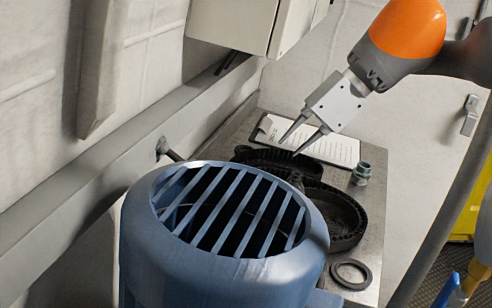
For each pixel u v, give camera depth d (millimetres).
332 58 1372
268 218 594
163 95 732
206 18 699
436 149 1381
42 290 518
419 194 1460
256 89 1464
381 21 740
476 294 2086
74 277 605
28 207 414
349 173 1198
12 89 363
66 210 439
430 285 2114
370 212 1044
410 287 435
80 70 466
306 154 1234
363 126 1429
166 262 388
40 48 386
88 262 640
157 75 681
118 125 609
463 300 307
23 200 421
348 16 1304
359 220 947
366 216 967
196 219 611
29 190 441
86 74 468
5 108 364
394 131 1403
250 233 433
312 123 1477
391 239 1559
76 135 505
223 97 906
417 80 1316
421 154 1404
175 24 671
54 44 406
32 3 349
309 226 461
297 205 557
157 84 693
